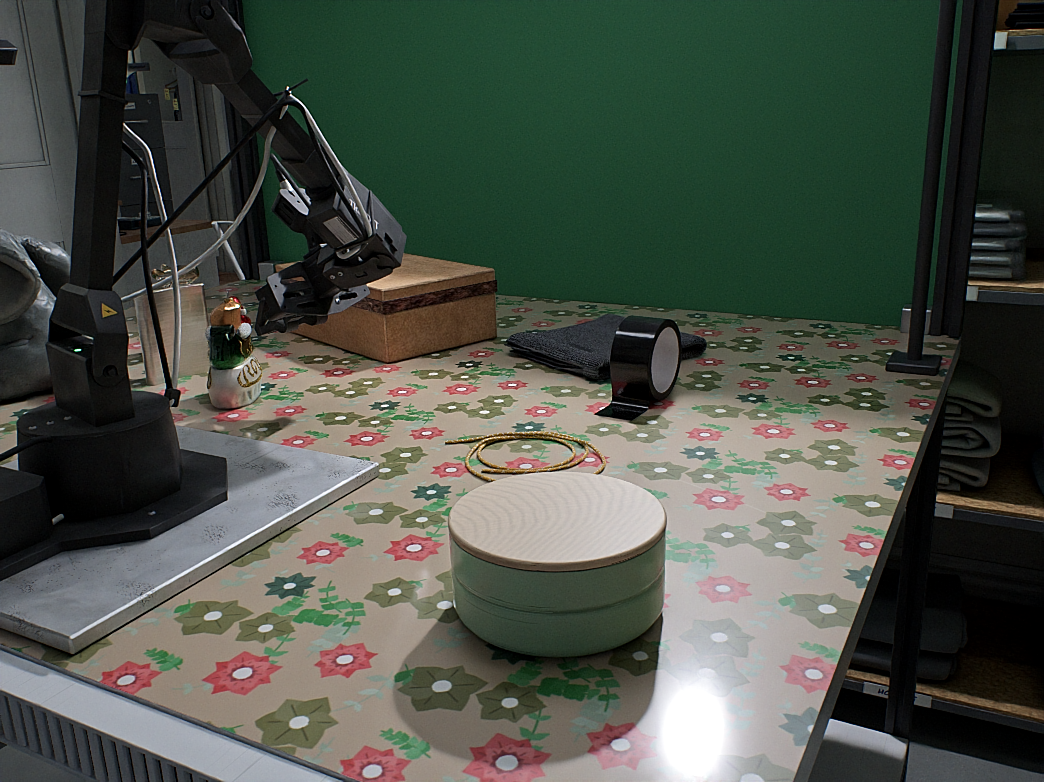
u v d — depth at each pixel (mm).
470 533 628
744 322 1476
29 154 2940
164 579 703
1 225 2873
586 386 1180
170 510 800
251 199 899
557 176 1616
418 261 1483
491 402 1130
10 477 761
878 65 1337
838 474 890
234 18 1815
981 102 1255
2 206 2869
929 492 1419
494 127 1647
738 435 998
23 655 640
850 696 2030
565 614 597
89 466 778
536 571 589
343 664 615
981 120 1260
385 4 1682
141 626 668
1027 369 2021
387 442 1010
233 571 742
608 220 1594
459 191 1716
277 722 560
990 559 2165
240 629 660
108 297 789
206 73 843
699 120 1476
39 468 781
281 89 1842
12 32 2849
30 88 2920
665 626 647
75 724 573
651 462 933
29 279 1147
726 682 584
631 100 1519
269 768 526
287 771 523
